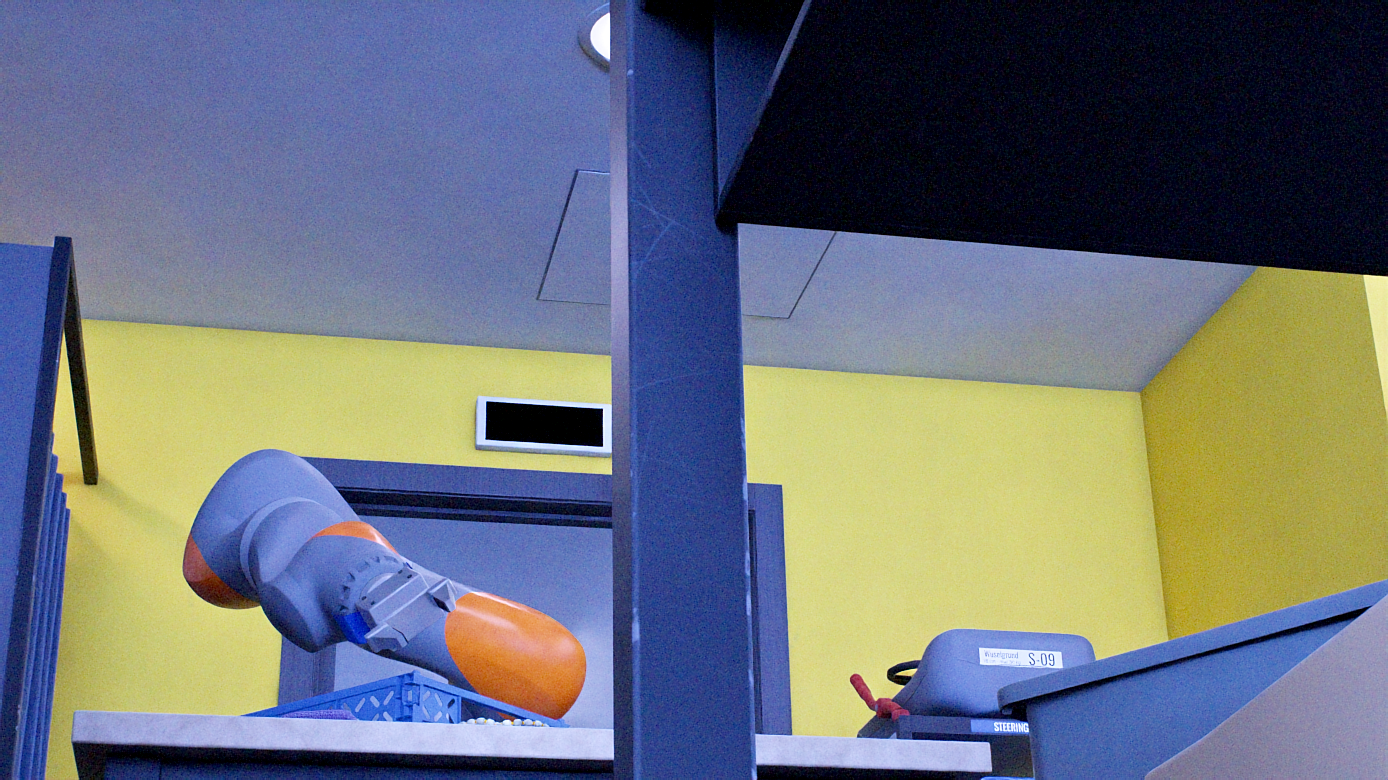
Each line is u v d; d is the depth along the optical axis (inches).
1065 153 28.30
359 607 95.12
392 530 247.99
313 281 191.41
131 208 178.82
